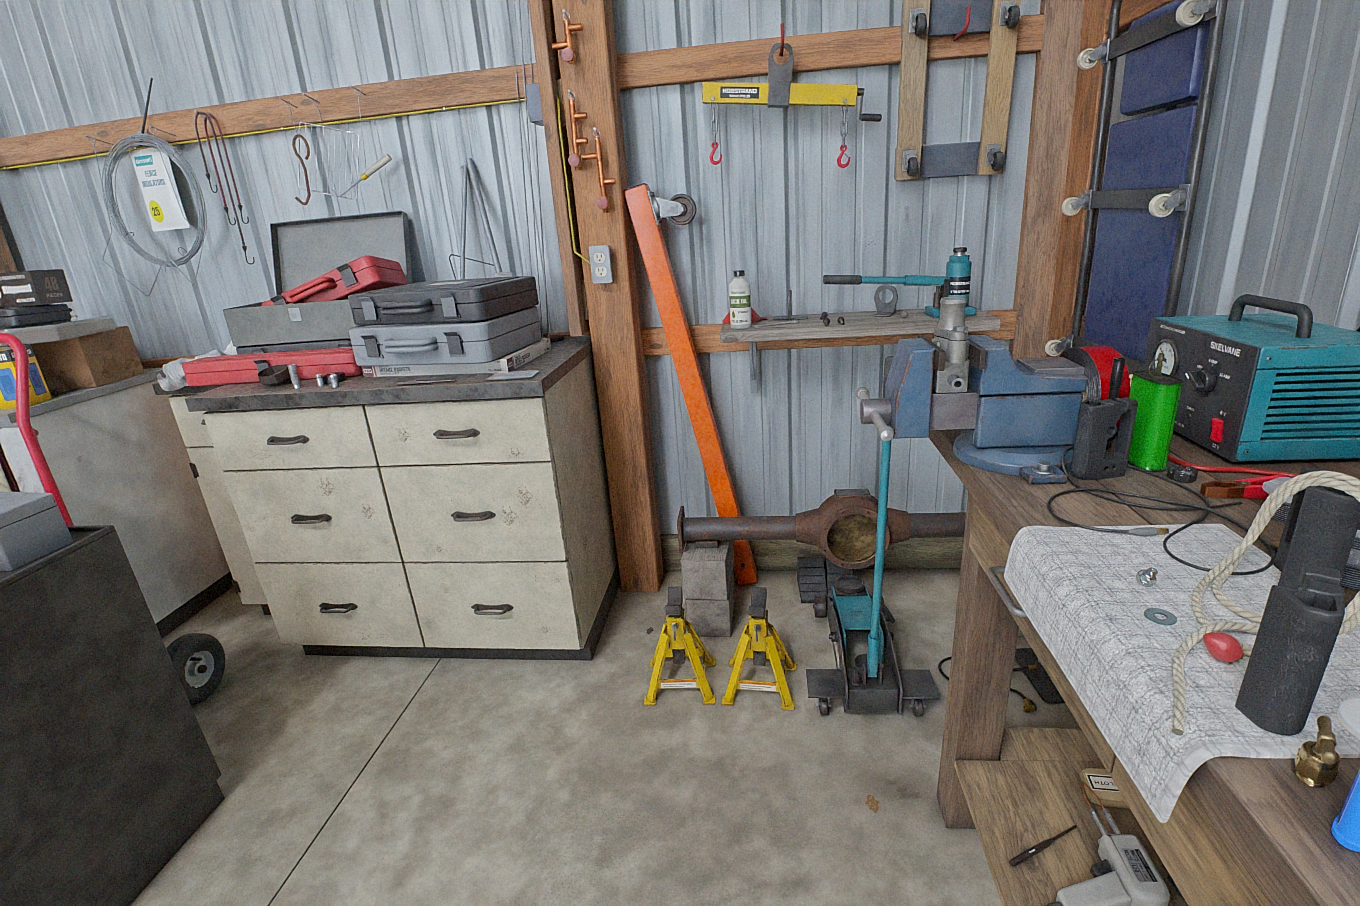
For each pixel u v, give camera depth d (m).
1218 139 1.274
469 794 1.557
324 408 1.707
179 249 2.265
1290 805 0.386
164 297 2.338
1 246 2.262
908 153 1.859
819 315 2.042
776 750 1.623
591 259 1.905
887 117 1.892
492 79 1.930
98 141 2.116
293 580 1.928
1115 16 1.444
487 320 1.658
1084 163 1.750
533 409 1.645
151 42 2.022
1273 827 0.374
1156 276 1.345
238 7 1.958
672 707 1.795
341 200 2.145
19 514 1.173
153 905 1.318
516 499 1.745
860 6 1.799
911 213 1.979
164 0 1.971
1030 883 1.051
